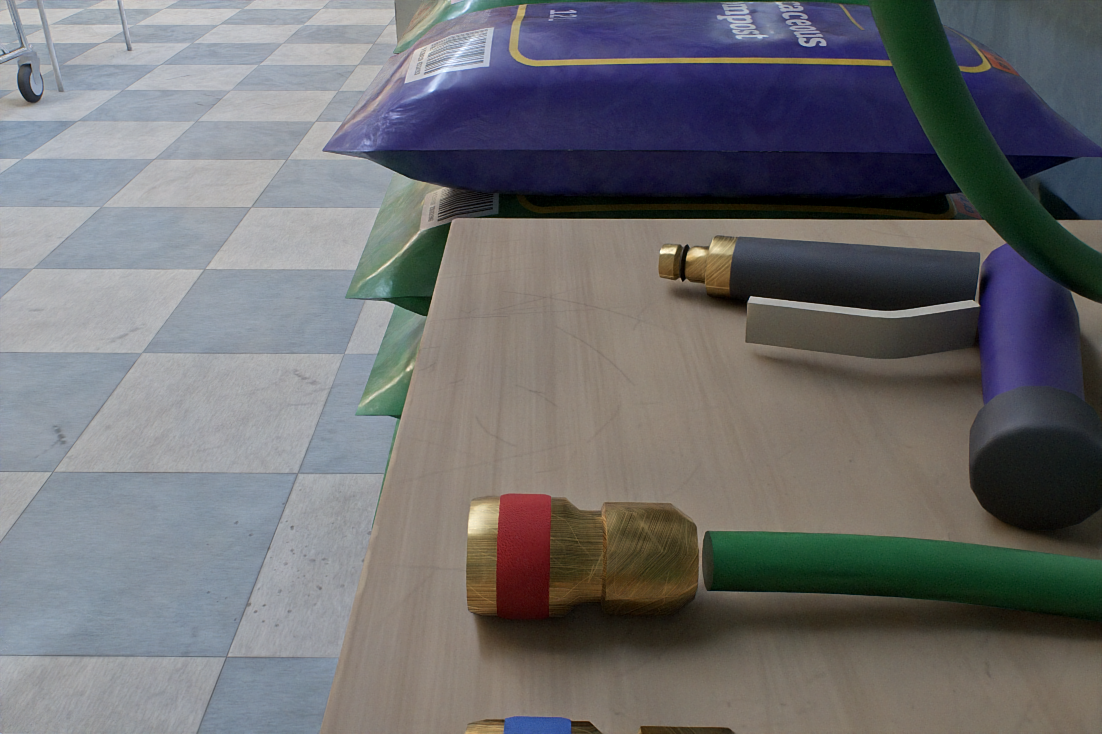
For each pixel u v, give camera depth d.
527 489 0.334
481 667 0.266
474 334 0.430
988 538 0.312
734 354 0.414
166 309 1.614
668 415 0.374
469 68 0.626
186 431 1.306
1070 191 0.751
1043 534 0.314
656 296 0.462
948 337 0.393
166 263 1.771
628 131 0.616
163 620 1.009
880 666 0.267
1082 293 0.378
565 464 0.347
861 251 0.426
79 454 1.261
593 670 0.266
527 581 0.264
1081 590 0.270
